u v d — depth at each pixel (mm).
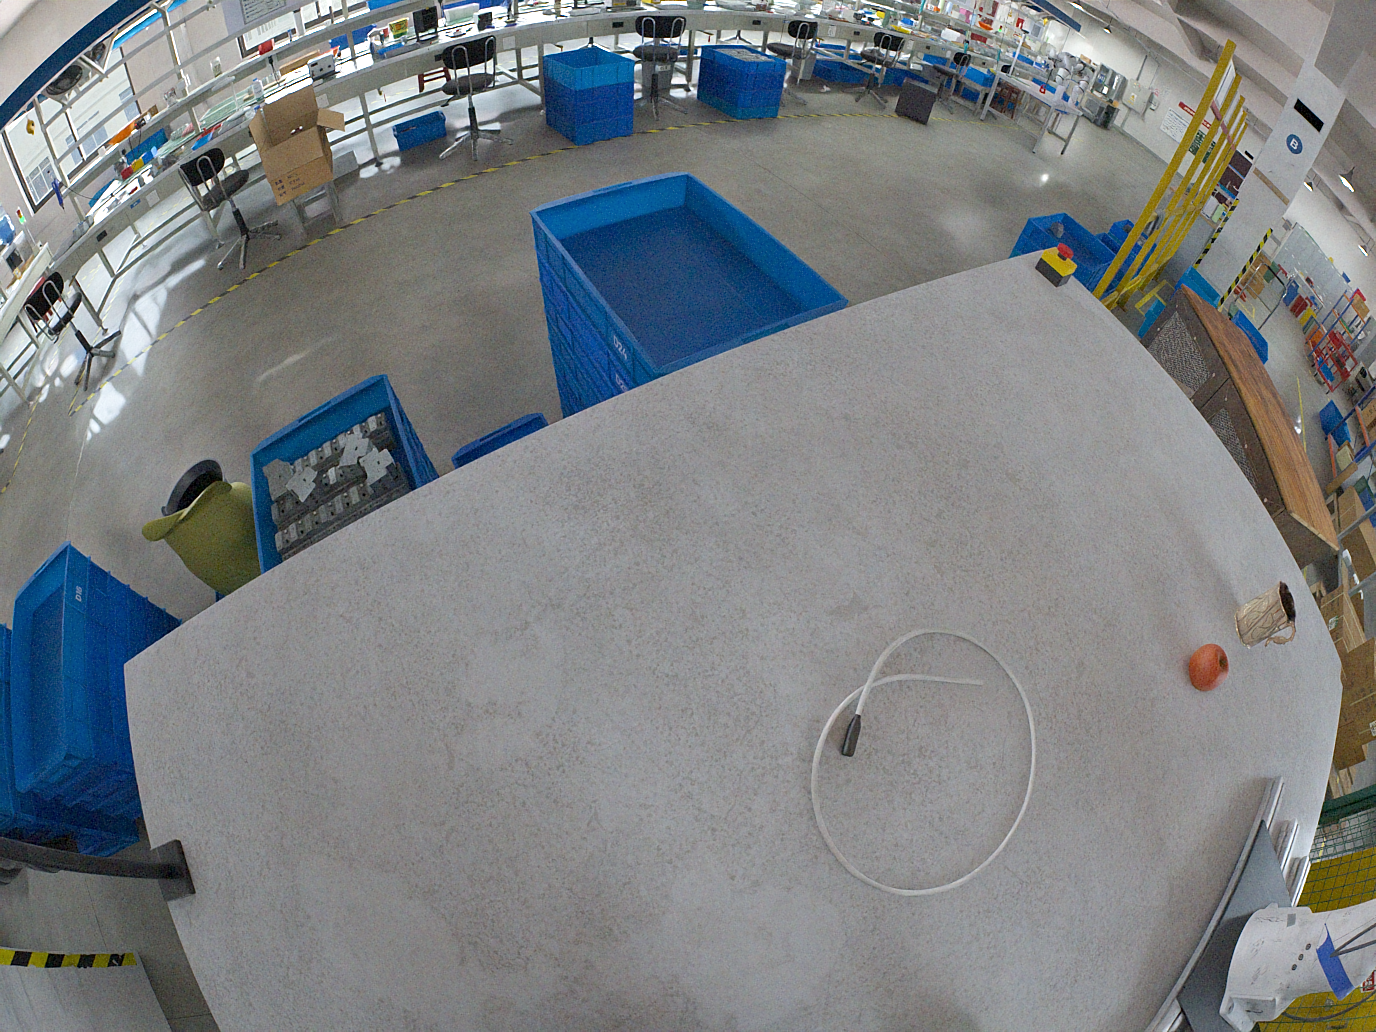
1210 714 430
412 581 454
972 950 313
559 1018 272
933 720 432
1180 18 3029
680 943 320
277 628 406
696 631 461
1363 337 4336
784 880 353
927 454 594
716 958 315
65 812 417
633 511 518
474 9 2825
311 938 260
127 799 621
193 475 1148
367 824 333
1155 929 291
